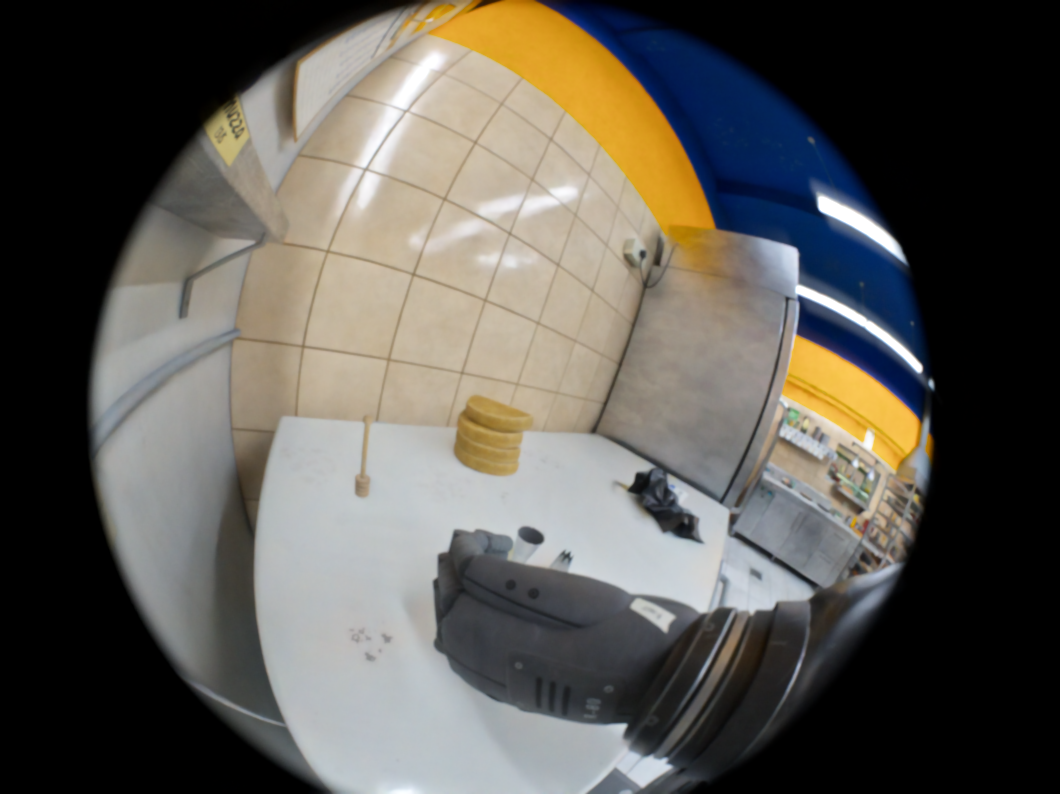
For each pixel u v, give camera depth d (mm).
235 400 338
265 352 358
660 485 523
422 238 467
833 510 1241
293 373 415
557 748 69
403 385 589
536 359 815
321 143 216
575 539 352
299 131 122
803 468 1960
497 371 743
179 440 134
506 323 694
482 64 229
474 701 107
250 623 209
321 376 458
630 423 1055
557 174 560
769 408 620
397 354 550
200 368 186
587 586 71
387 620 154
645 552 354
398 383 579
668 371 938
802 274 1512
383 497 305
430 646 146
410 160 353
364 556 208
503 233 569
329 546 197
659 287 959
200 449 197
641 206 822
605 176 652
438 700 100
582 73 338
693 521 441
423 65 174
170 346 97
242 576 270
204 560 140
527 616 70
